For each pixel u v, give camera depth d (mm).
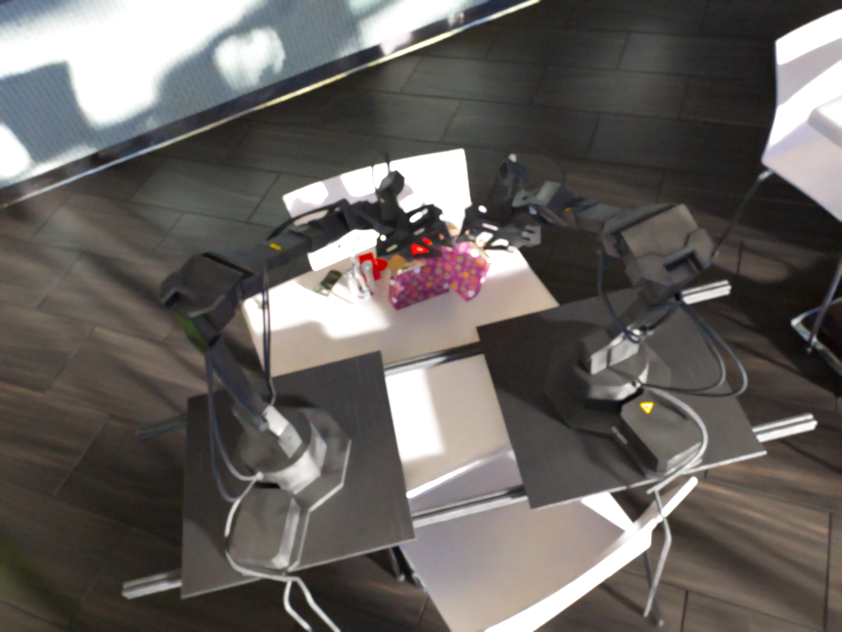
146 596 1942
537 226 1159
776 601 1697
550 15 3442
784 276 2279
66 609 1953
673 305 914
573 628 1728
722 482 1895
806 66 1836
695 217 2493
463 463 1209
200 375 2391
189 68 3069
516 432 1195
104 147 3155
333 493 1177
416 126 3059
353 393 1294
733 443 1125
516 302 1401
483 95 3124
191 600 1916
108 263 2812
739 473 1903
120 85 2998
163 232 2878
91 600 1959
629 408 1131
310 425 1169
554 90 3068
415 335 1389
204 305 865
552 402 1212
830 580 1708
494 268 1465
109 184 3136
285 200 1680
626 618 1724
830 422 1953
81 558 2041
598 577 1333
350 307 1459
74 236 2949
